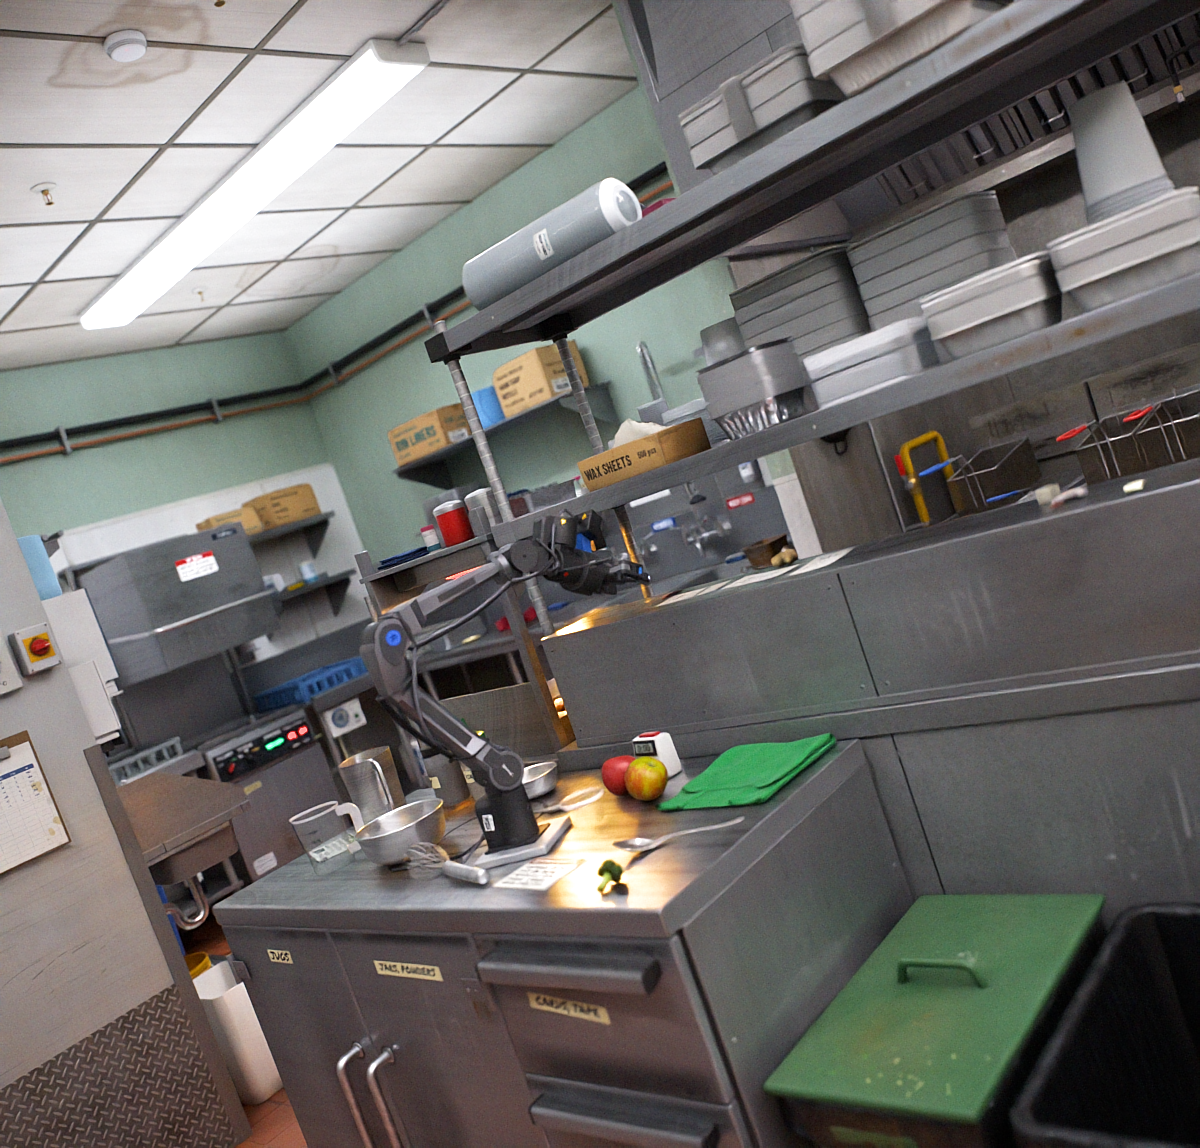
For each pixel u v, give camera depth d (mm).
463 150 4825
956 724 1672
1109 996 1415
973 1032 1360
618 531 5610
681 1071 1439
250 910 2090
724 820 1615
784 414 1818
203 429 6369
